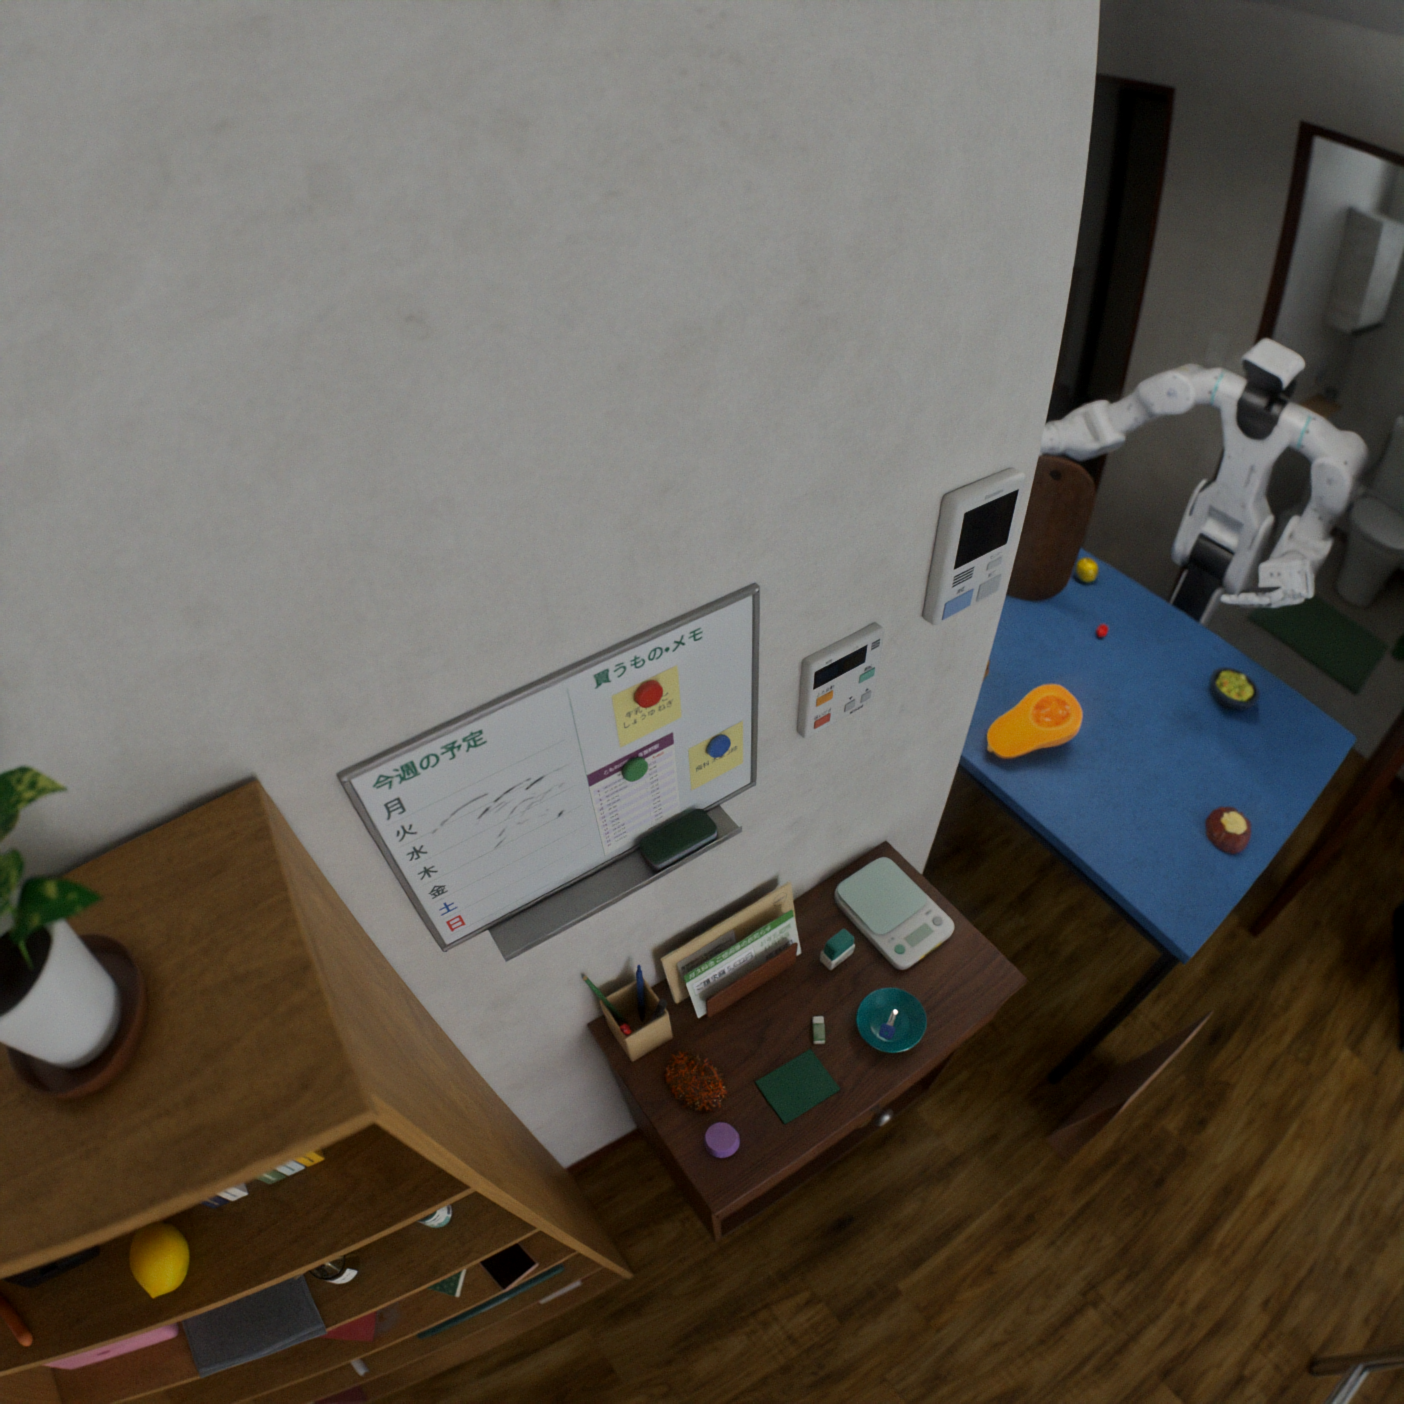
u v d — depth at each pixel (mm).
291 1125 378
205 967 452
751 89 460
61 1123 364
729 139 479
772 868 1188
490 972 935
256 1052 411
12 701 425
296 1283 732
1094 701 1592
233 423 424
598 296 509
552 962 1000
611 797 848
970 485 878
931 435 793
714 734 885
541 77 390
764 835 1107
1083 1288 1311
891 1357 1272
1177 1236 1347
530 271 472
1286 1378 1005
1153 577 2861
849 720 1048
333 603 539
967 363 756
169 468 415
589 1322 1376
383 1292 741
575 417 560
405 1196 600
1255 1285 1204
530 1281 1139
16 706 429
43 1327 452
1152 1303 1246
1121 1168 1499
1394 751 1383
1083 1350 1204
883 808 1291
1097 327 4183
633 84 420
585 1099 1376
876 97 509
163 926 475
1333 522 1468
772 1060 1107
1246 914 1934
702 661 798
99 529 408
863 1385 1233
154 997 435
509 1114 1133
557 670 703
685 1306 1397
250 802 555
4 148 248
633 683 761
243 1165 359
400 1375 1226
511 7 350
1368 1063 1524
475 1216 817
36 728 447
